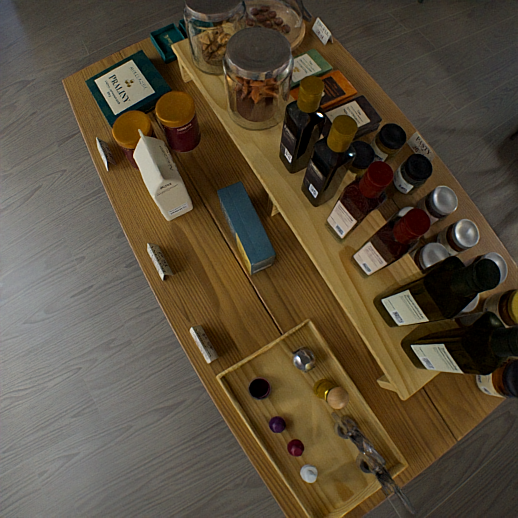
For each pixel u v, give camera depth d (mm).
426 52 1981
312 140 566
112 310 1431
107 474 1187
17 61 1926
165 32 903
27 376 1310
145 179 618
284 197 641
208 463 1221
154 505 1152
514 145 1764
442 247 640
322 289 693
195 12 593
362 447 500
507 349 318
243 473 1210
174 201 669
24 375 1311
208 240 724
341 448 578
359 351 650
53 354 1351
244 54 554
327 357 641
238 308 677
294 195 642
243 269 706
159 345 1387
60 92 1831
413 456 574
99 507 1141
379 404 613
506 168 1709
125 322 1415
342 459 571
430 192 725
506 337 321
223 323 667
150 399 1307
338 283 588
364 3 2121
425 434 589
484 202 1636
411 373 534
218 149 798
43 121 1762
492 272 325
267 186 648
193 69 742
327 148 490
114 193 757
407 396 520
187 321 666
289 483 537
